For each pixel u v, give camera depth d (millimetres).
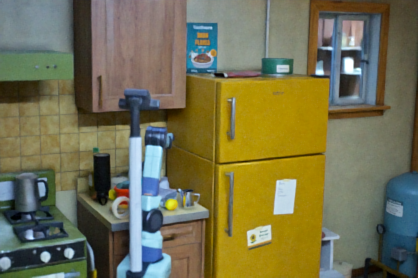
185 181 3457
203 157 3255
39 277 2699
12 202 3222
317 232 3459
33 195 3084
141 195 2752
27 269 2726
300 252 3423
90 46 3057
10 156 3266
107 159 3170
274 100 3175
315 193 3406
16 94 3228
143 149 3626
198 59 3483
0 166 3252
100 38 3053
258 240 3270
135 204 2556
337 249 4487
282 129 3229
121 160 3571
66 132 3389
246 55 3855
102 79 3050
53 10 3248
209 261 3251
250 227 3233
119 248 3012
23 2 3170
